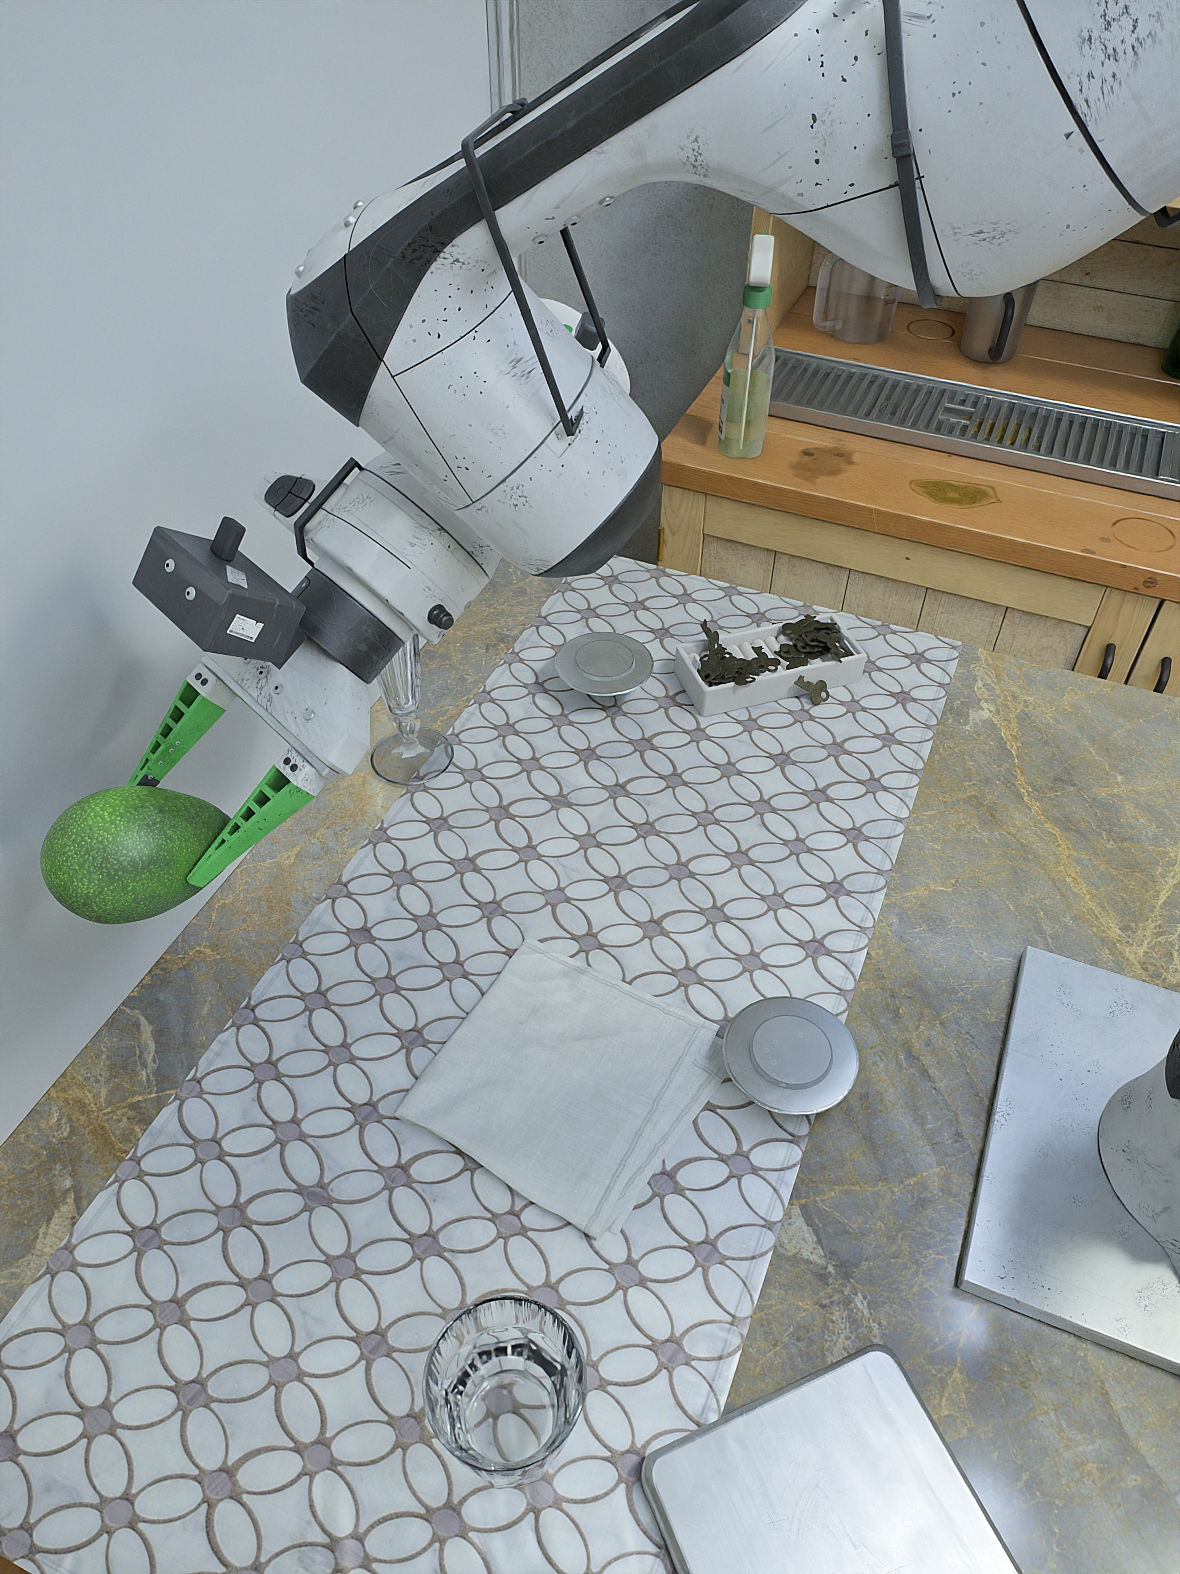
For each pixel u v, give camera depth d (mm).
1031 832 984
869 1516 613
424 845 963
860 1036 840
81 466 664
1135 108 334
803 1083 770
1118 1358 686
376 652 599
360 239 455
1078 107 336
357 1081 807
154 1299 701
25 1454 642
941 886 941
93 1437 648
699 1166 767
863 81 357
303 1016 844
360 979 868
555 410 490
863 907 923
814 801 1005
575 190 412
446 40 883
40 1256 719
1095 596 1349
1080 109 337
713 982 870
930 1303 707
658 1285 712
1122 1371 681
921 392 1542
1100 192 356
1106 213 365
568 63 1767
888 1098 805
